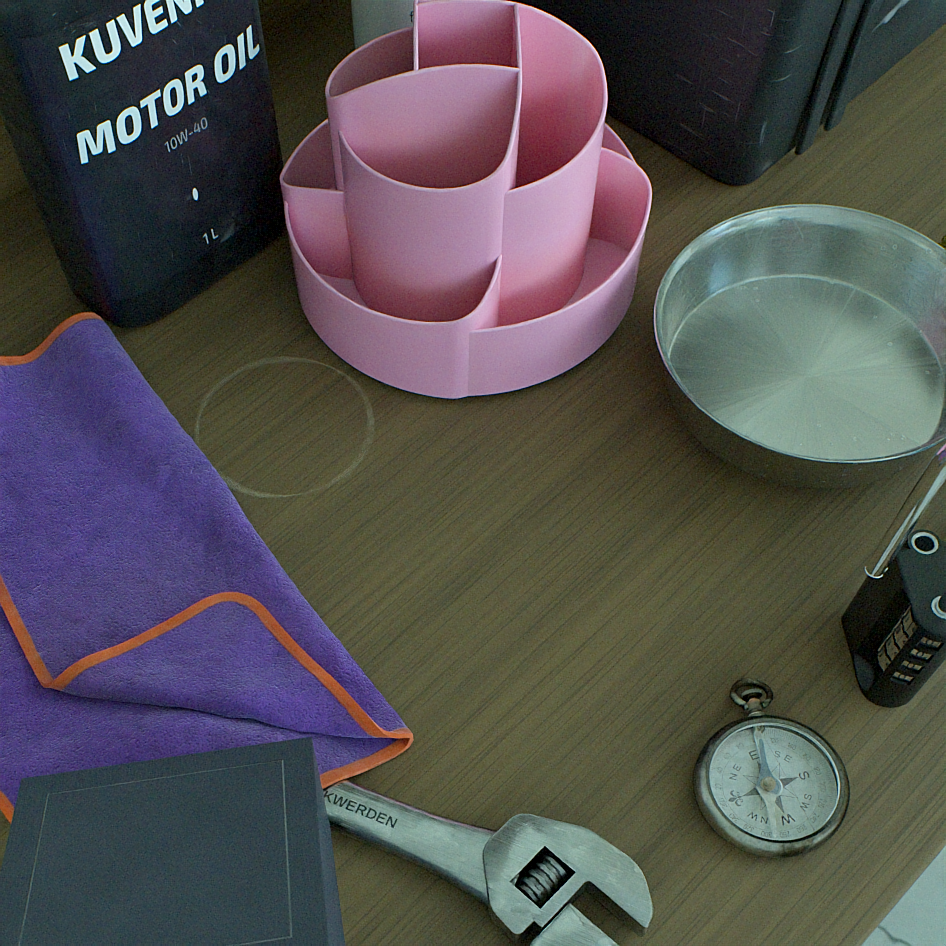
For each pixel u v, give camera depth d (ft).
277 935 1.002
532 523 1.566
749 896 1.349
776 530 1.559
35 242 1.786
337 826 1.358
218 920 1.021
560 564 1.539
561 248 1.568
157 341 1.702
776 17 1.550
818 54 1.668
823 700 1.453
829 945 1.325
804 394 1.604
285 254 1.772
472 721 1.444
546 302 1.641
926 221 1.792
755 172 1.798
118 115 1.414
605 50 1.795
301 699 1.415
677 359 1.631
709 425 1.502
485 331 1.528
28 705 1.450
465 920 1.340
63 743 1.415
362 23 1.707
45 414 1.631
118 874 1.075
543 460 1.609
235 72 1.503
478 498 1.583
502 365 1.592
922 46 1.960
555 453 1.614
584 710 1.450
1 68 1.341
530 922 1.290
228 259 1.721
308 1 2.013
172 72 1.429
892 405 1.595
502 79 1.397
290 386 1.666
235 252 1.723
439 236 1.476
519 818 1.340
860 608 1.429
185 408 1.651
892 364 1.625
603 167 1.627
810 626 1.497
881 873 1.360
